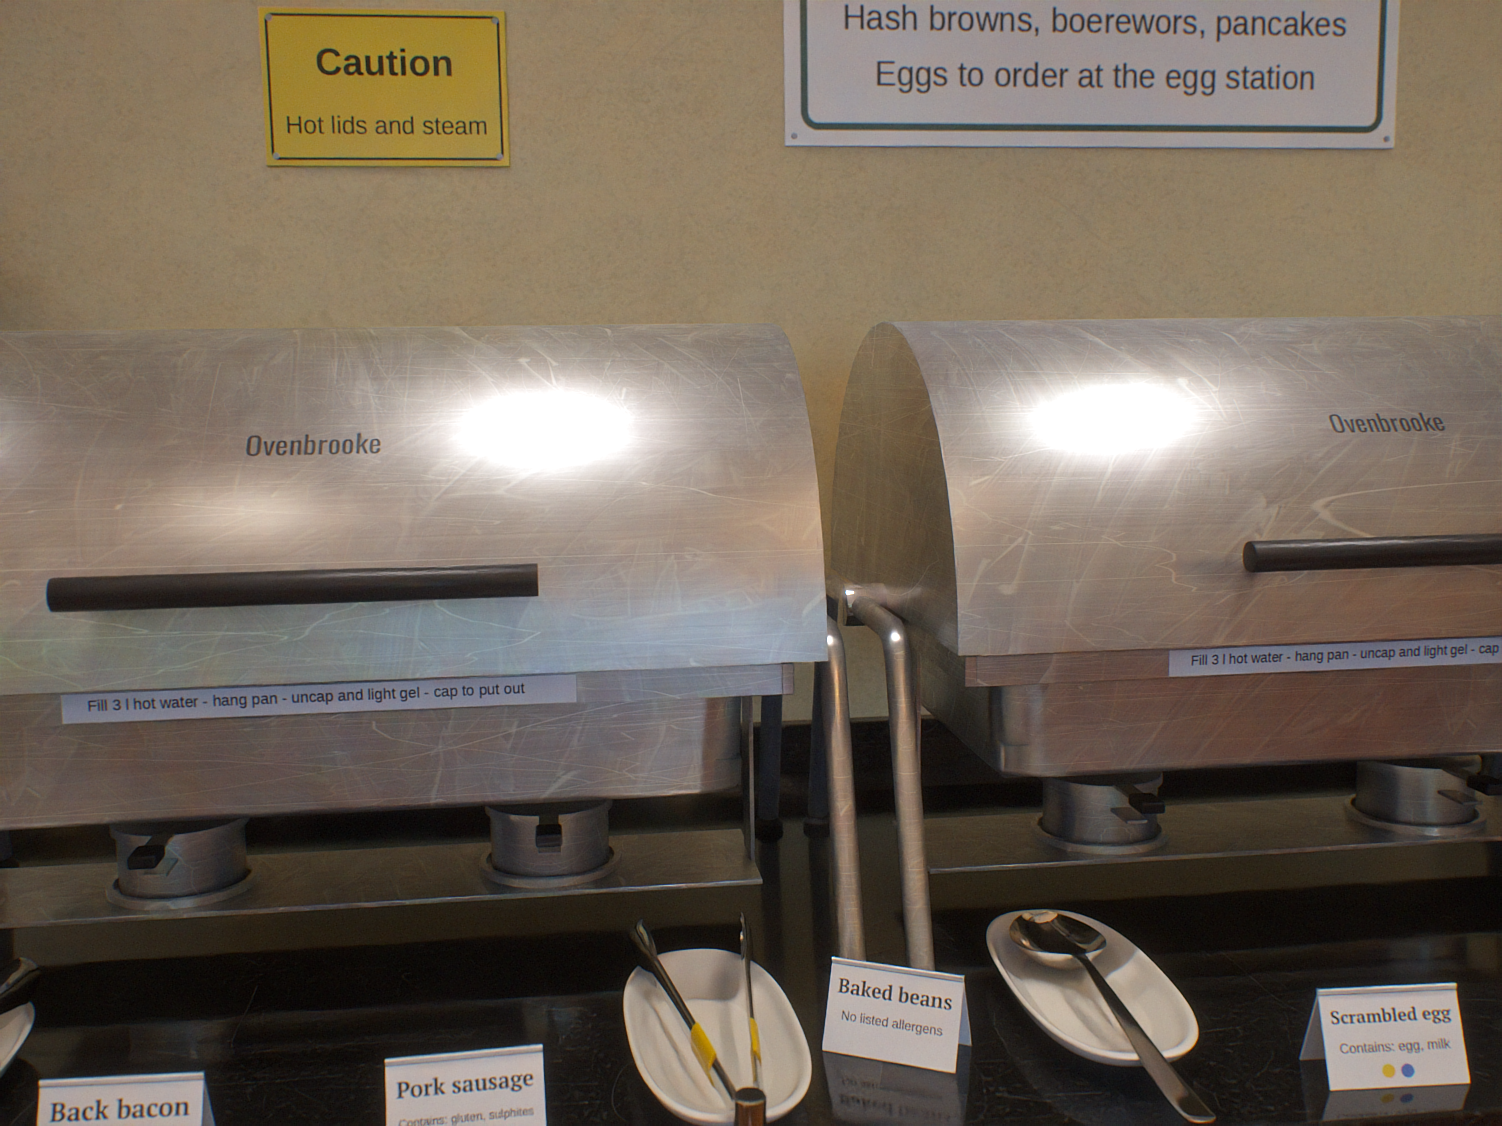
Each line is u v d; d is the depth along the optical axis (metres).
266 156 1.363
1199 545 0.926
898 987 0.873
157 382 0.912
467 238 1.399
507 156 1.390
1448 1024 0.836
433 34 1.368
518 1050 0.777
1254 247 1.499
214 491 0.866
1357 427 0.968
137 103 1.347
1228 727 0.991
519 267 1.409
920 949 0.941
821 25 1.412
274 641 0.852
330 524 0.866
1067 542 0.916
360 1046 0.895
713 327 1.028
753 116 1.419
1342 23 1.477
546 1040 0.899
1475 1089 0.822
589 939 1.058
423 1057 0.768
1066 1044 0.843
